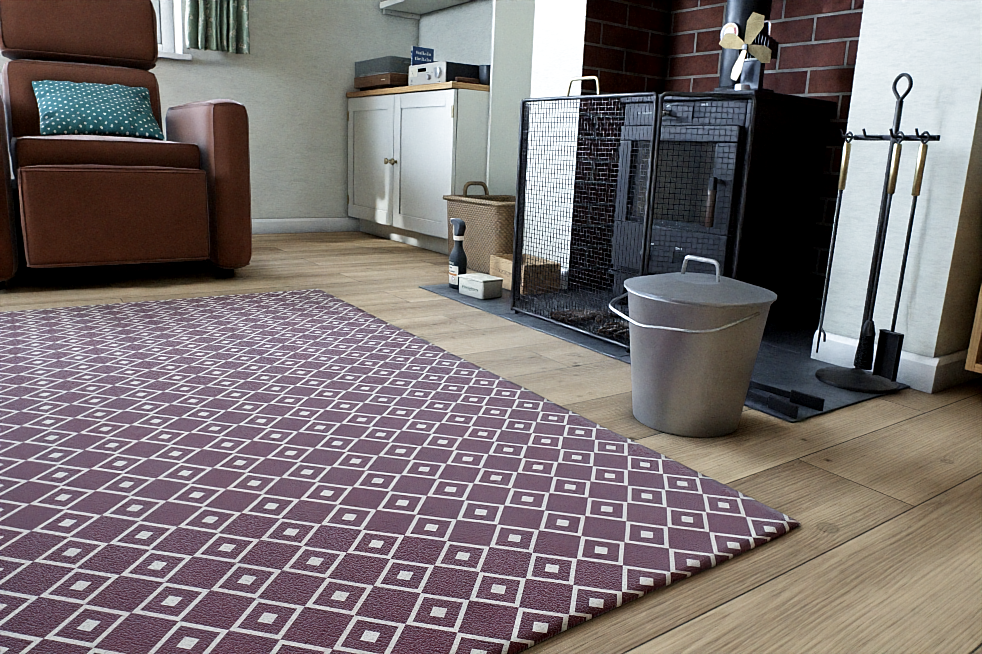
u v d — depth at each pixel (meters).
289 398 1.314
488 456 1.104
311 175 3.815
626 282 1.282
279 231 3.765
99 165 2.118
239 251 2.414
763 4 2.007
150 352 1.554
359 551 0.827
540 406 1.335
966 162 1.447
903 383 1.581
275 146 3.675
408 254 3.213
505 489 0.998
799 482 1.073
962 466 1.156
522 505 0.955
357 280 2.533
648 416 1.262
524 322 1.996
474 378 1.482
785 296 2.135
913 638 0.720
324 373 1.468
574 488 1.011
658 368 1.219
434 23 3.844
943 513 0.992
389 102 3.447
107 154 2.162
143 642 0.657
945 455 1.198
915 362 1.556
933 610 0.768
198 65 3.387
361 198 3.828
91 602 0.709
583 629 0.716
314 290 2.299
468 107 3.021
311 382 1.409
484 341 1.795
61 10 2.571
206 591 0.738
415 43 3.993
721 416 1.223
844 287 1.690
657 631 0.717
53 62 2.595
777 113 1.876
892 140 1.463
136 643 0.655
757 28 1.841
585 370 1.591
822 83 2.095
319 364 1.527
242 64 3.499
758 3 2.003
